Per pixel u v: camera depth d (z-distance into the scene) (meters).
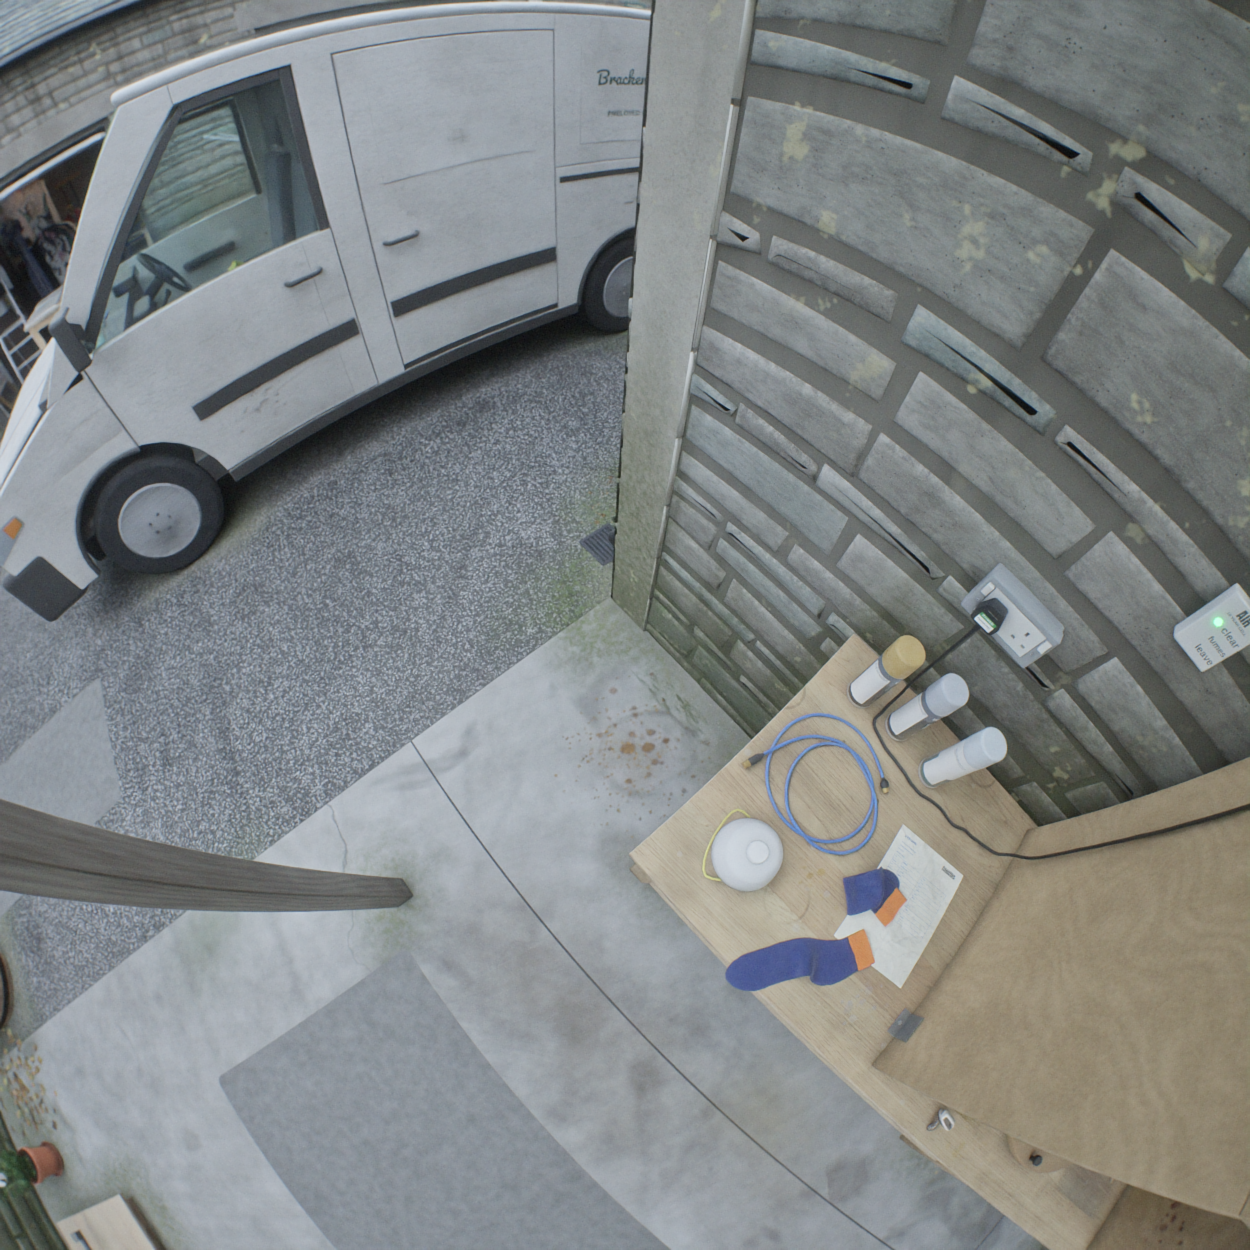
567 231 2.040
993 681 0.736
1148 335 0.299
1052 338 0.397
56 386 0.952
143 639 1.694
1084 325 0.353
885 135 0.381
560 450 2.291
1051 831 0.691
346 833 1.434
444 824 1.481
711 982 1.291
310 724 1.598
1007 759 0.788
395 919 1.322
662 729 1.677
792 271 0.613
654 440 1.130
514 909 1.373
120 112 0.550
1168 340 0.283
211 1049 1.001
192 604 1.796
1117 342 0.332
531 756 1.609
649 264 0.797
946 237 0.418
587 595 1.913
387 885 1.224
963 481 0.610
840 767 0.831
